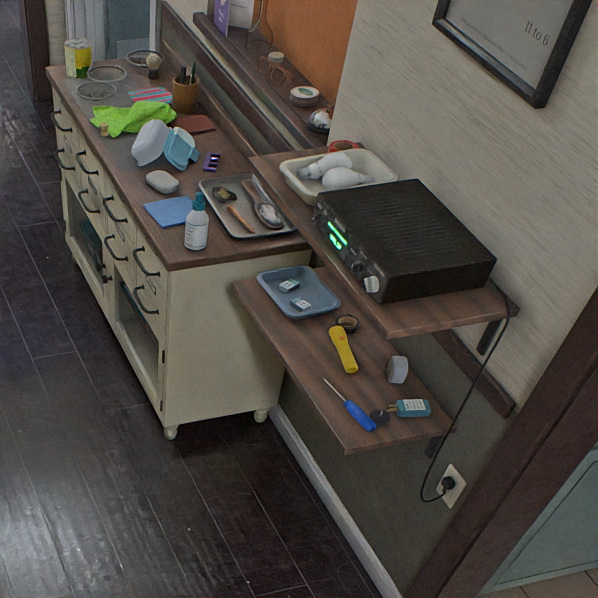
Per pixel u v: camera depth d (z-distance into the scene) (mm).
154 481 2809
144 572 2598
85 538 2669
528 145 1480
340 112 2005
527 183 1510
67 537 2671
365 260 1608
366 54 1841
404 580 2424
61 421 2961
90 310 3307
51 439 2911
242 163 2478
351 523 2624
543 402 1618
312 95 2203
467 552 2061
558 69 1361
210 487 2797
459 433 1944
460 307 1623
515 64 1441
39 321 3265
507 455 1772
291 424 2856
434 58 1640
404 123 1789
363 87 1888
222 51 2422
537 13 1365
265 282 2229
